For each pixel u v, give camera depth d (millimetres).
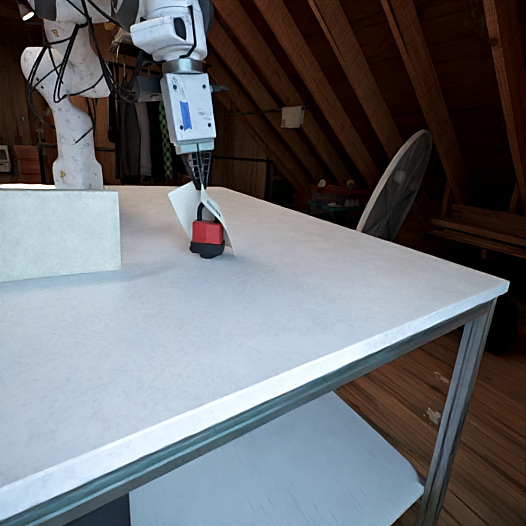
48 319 346
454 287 546
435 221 2426
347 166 3642
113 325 346
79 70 974
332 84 2653
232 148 5221
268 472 755
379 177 3346
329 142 3441
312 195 4608
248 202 1223
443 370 1616
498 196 2514
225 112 5004
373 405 1344
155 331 342
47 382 259
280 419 908
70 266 455
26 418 225
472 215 2274
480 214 2229
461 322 538
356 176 3707
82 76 995
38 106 9200
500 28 1403
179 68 481
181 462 263
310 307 427
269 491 713
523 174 1969
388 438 1190
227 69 3536
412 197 2771
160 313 378
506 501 1000
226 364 300
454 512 954
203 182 548
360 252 701
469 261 2893
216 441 279
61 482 199
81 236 451
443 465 703
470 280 587
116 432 221
